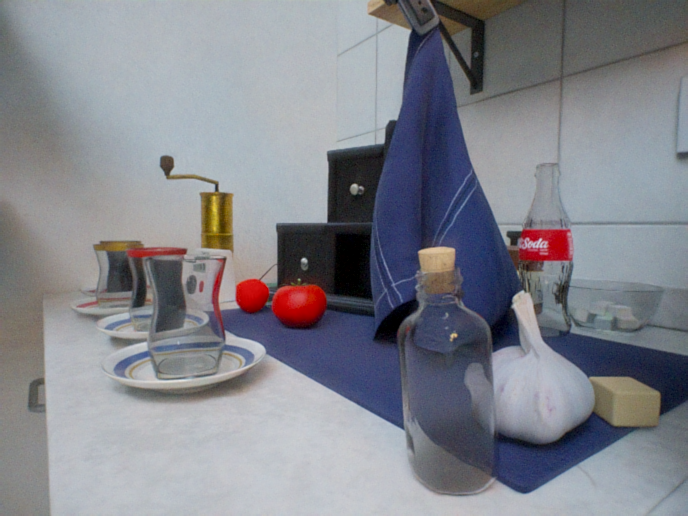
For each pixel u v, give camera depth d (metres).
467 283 0.349
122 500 0.176
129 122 0.784
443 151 0.394
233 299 0.653
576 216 0.581
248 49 0.903
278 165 0.958
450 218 0.368
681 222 0.486
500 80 0.669
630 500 0.179
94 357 0.368
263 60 0.924
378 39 0.902
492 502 0.177
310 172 1.005
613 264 0.545
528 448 0.213
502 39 0.664
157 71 0.805
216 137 0.875
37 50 0.701
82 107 0.741
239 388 0.300
